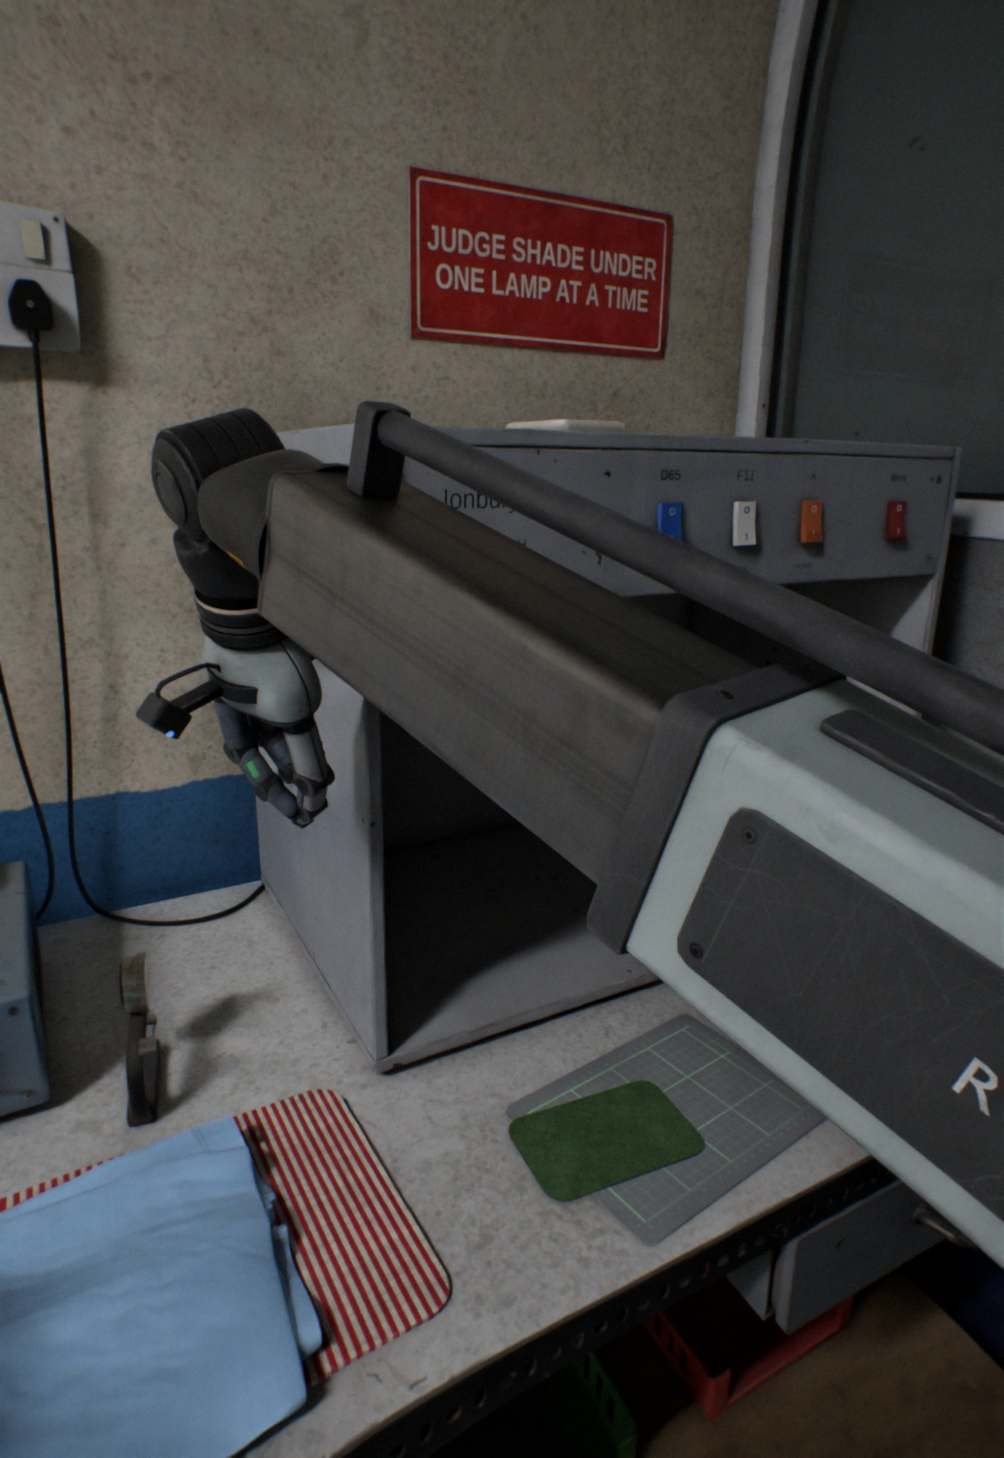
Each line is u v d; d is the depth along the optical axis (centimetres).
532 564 33.8
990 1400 107.9
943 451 91.5
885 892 20.1
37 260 87.1
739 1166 68.3
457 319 112.1
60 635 96.2
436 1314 56.1
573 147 113.7
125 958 76.3
